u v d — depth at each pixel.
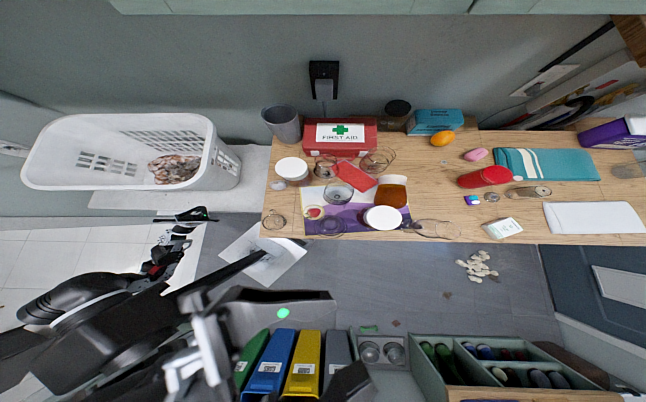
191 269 1.428
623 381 1.006
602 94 0.529
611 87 0.501
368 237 0.541
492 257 1.428
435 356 1.211
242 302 0.096
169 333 0.333
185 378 0.087
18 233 1.531
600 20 0.338
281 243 1.031
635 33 0.279
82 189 0.460
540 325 1.295
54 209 0.686
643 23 0.272
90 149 0.597
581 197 0.566
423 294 1.361
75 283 0.325
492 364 1.037
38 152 0.497
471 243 1.459
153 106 0.638
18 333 1.205
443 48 0.399
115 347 0.269
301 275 1.409
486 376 0.968
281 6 0.161
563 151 0.588
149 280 0.485
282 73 0.479
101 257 1.467
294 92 0.551
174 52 0.423
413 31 0.364
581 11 0.160
